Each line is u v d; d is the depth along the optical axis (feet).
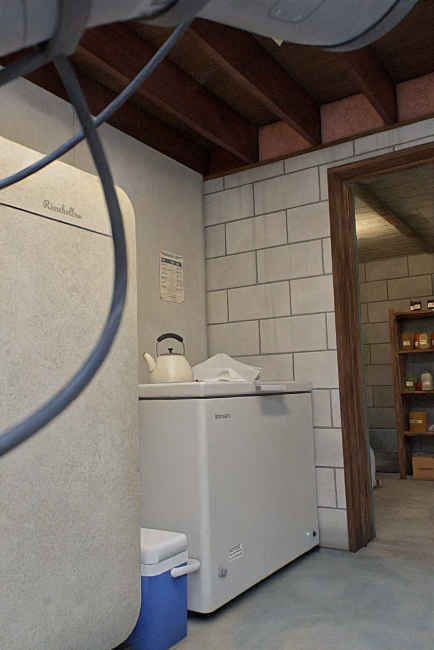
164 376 7.790
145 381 9.457
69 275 5.120
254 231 10.780
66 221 5.149
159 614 5.980
